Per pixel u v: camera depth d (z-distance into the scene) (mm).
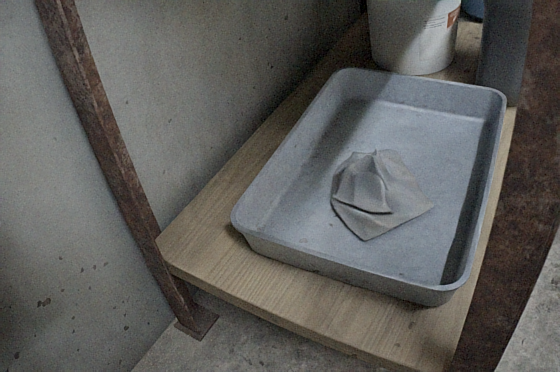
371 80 795
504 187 254
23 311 447
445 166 658
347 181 617
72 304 511
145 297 630
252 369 618
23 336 447
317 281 528
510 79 726
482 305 315
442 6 795
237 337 667
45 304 474
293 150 676
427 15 798
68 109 479
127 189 503
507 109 753
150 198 614
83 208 514
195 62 653
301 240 578
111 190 529
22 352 447
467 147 685
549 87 212
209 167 722
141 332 631
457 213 582
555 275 678
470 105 731
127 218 549
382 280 476
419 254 537
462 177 635
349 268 488
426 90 756
